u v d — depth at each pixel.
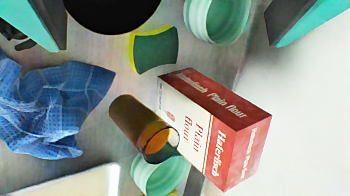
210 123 0.476
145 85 0.567
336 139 0.527
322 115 0.541
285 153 0.613
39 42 0.079
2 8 0.063
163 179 0.677
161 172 0.687
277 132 0.621
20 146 0.449
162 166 0.688
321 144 0.550
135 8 0.420
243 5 0.542
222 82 0.657
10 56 0.401
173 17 0.534
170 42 0.520
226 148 0.460
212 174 0.510
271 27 0.091
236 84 0.640
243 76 0.673
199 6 0.479
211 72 0.666
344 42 0.496
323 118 0.541
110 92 0.526
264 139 0.497
